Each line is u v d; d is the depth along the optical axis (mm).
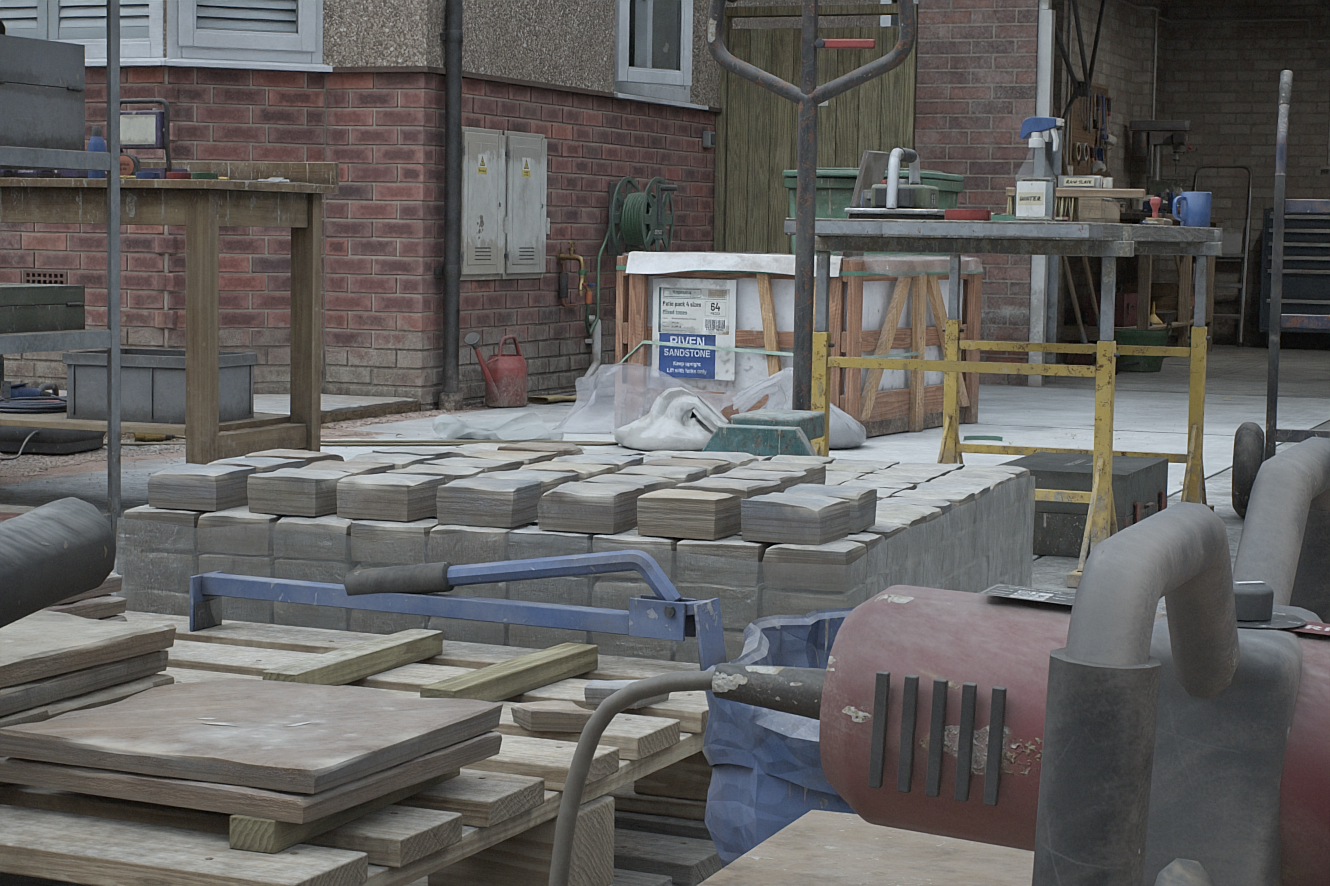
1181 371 14289
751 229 13116
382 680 2547
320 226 6631
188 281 6170
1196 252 6554
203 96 10102
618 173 11980
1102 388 5537
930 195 5626
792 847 1196
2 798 2033
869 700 935
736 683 995
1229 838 879
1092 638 710
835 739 946
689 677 1007
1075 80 13033
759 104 13049
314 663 2487
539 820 2119
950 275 6801
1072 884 710
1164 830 887
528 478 3102
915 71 12730
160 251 10091
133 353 6695
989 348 6778
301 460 3276
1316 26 17639
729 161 13134
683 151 12751
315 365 6641
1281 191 6555
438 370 10350
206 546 3084
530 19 10957
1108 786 705
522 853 2169
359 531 3015
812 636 1980
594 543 2921
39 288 5557
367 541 3012
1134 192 5631
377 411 9890
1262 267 17418
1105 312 5528
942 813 938
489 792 2044
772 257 9157
